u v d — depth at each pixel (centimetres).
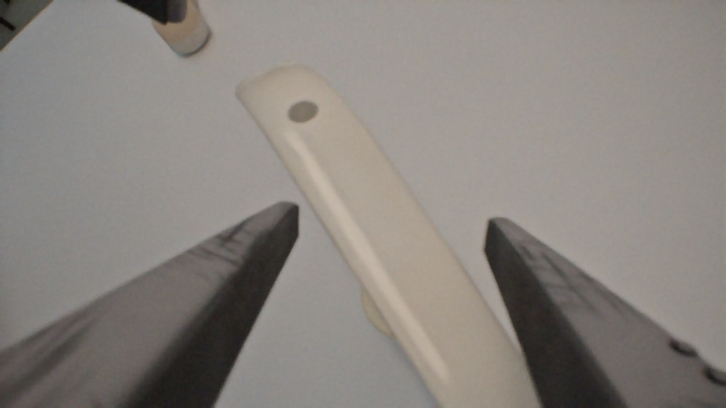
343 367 36.7
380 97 44.3
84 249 46.8
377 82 45.0
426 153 41.3
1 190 54.0
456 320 8.4
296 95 10.2
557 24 42.8
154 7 6.5
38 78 59.9
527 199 37.8
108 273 45.0
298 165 9.4
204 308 5.2
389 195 9.2
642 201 35.4
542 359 5.7
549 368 5.4
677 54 38.8
